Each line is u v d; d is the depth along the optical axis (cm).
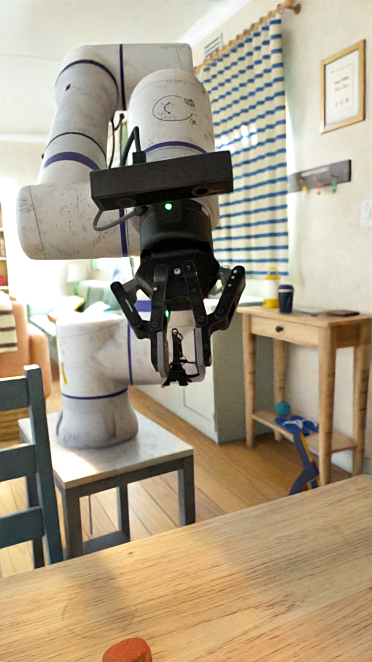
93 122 79.9
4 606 50.3
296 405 276.7
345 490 72.3
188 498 107.8
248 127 276.2
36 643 45.2
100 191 42.0
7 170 595.5
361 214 218.1
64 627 47.2
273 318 242.0
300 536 61.2
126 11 296.6
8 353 321.4
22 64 373.3
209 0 286.6
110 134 485.6
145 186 41.5
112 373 108.1
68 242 62.7
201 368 41.9
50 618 48.5
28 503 131.2
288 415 267.4
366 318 210.9
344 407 242.2
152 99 53.4
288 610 48.5
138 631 46.5
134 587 52.9
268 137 257.9
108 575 55.0
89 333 105.5
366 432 230.7
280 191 254.8
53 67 383.2
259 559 56.9
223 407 279.4
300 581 52.8
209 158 41.0
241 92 273.3
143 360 107.3
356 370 220.6
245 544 60.0
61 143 72.4
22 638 45.8
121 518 145.9
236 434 286.2
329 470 219.9
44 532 94.5
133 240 63.1
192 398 303.1
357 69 210.4
